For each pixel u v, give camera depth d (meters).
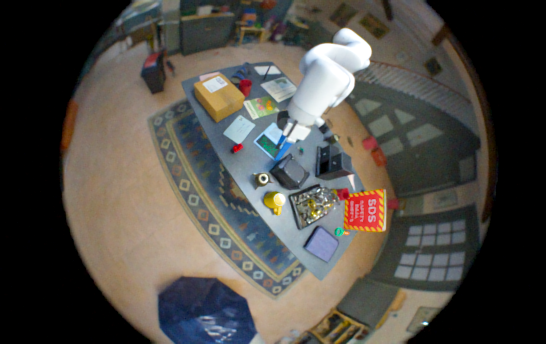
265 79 0.892
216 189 1.248
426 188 1.962
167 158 1.094
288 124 0.279
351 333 0.593
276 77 0.948
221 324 0.426
